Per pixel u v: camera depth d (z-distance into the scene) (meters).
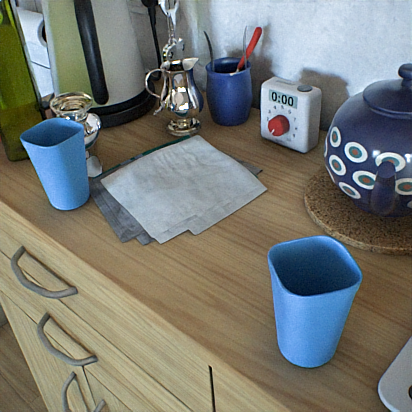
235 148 0.735
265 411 0.452
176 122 0.778
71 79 0.783
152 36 0.947
